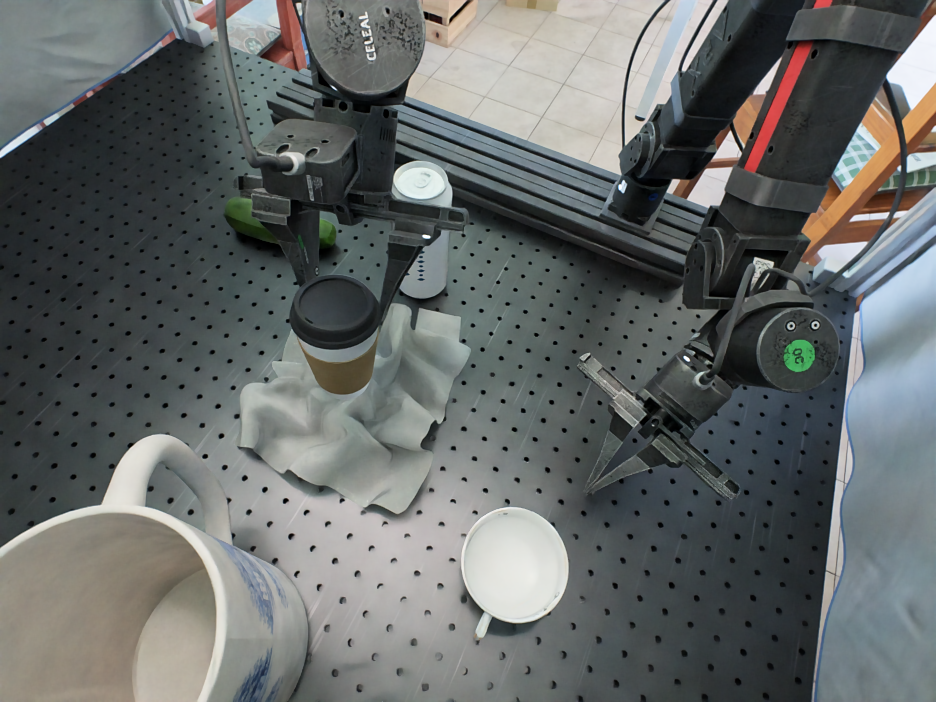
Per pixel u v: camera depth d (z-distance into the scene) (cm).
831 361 36.4
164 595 45.0
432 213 36.7
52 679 33.2
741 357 38.1
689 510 52.9
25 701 30.6
